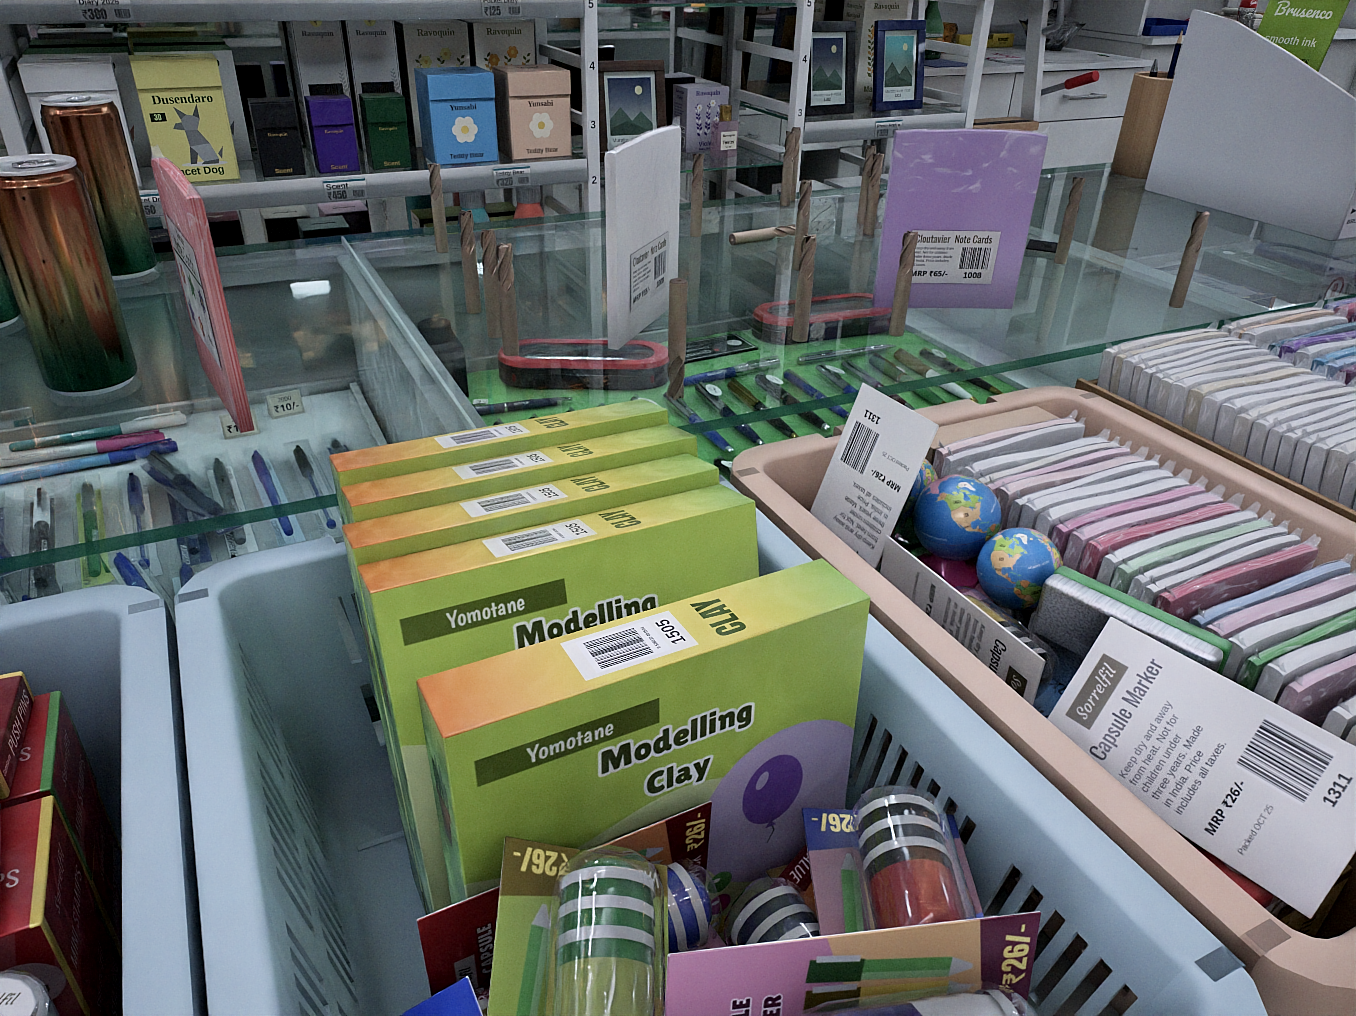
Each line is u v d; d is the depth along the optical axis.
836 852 0.405
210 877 0.353
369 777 0.585
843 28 2.028
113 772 0.519
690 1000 0.294
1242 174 1.149
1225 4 3.515
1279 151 1.105
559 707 0.353
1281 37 1.120
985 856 0.412
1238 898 0.357
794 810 0.451
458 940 0.374
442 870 0.450
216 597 0.500
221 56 1.649
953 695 0.448
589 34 1.726
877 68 2.099
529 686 0.357
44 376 0.644
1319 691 0.470
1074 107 2.897
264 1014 0.310
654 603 0.463
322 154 1.654
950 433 0.692
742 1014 0.299
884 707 0.465
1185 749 0.423
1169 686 0.434
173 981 0.318
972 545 0.581
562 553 0.435
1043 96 2.826
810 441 0.666
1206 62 1.160
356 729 0.575
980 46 2.102
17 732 0.432
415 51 1.799
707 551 0.469
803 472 0.660
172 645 0.478
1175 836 0.381
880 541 0.584
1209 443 0.687
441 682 0.359
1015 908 0.399
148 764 0.399
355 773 0.583
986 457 0.667
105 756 0.515
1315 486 0.641
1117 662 0.450
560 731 0.358
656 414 0.558
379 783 0.584
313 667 0.550
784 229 1.025
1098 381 0.785
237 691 0.452
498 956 0.334
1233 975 0.330
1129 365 0.754
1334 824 0.385
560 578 0.438
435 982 0.380
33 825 0.398
